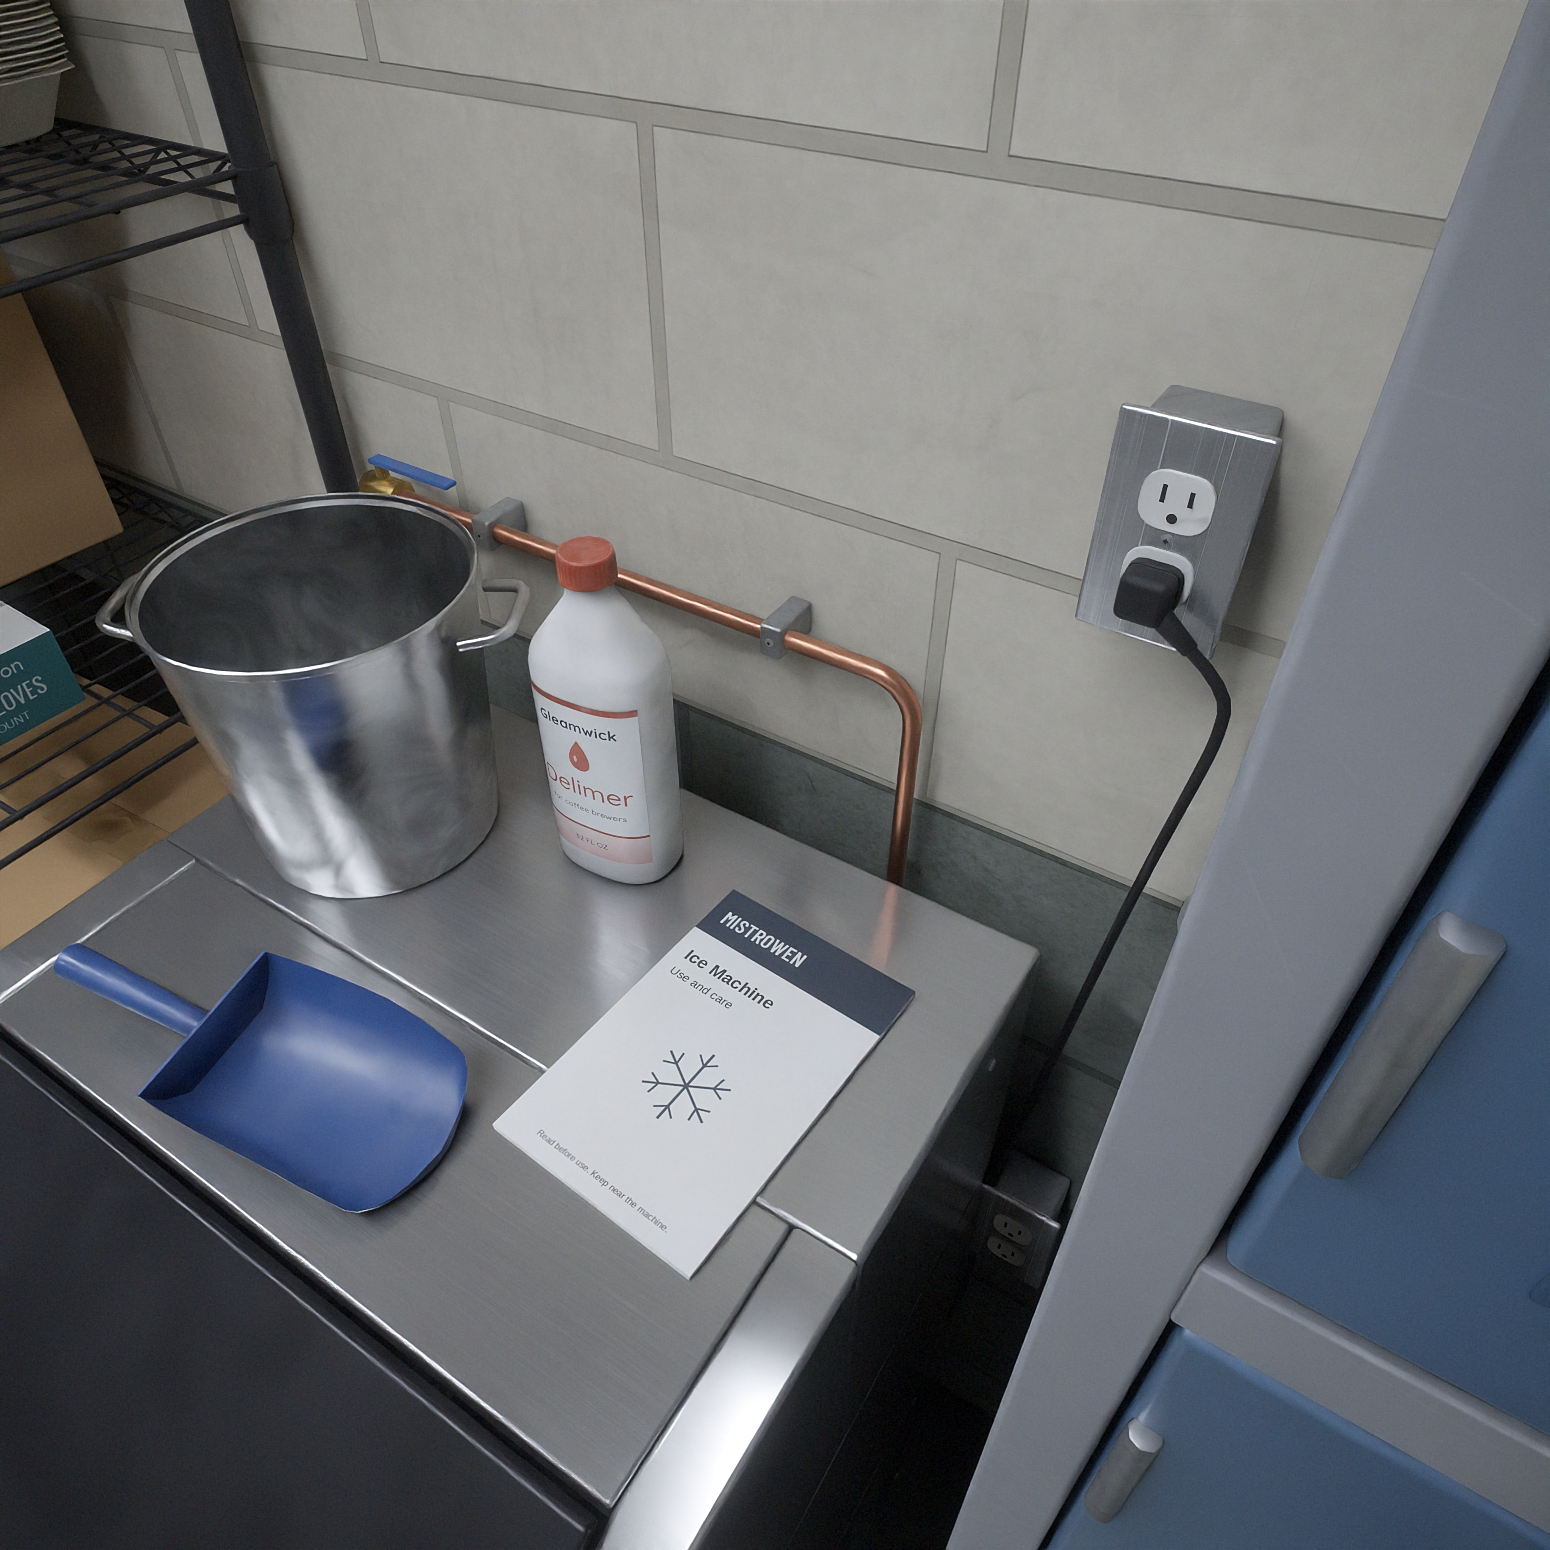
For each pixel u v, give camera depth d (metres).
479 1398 0.515
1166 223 0.490
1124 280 0.513
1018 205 0.519
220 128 0.781
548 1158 0.598
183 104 0.788
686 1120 0.614
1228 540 0.503
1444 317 0.085
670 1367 0.525
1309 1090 0.147
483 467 0.835
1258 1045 0.138
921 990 0.685
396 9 0.645
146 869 0.762
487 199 0.688
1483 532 0.091
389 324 0.801
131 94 0.812
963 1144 0.716
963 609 0.668
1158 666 0.618
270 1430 0.546
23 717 0.834
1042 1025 0.850
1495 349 0.084
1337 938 0.122
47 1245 0.619
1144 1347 0.193
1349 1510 0.187
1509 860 0.106
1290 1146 0.147
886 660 0.725
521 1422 0.507
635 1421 0.507
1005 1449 0.250
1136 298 0.514
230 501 1.065
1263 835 0.120
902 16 0.500
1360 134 0.435
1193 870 0.686
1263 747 0.114
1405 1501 0.176
